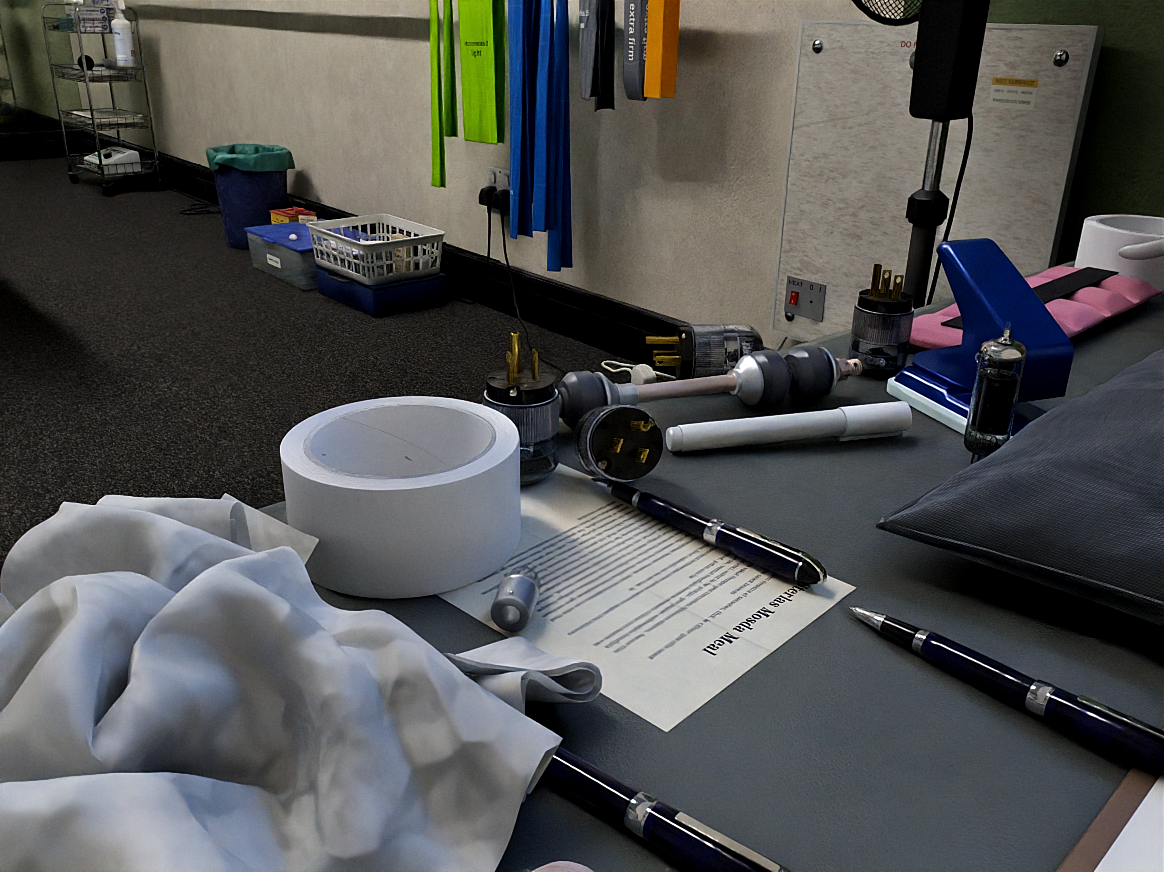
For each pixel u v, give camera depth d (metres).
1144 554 0.377
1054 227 1.609
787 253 2.019
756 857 0.268
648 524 0.467
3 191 4.413
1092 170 1.593
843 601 0.410
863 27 1.778
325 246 2.906
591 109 2.419
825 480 0.515
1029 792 0.313
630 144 2.348
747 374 0.590
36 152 5.256
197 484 1.819
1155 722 0.345
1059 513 0.399
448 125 2.657
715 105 2.130
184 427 2.057
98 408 2.143
